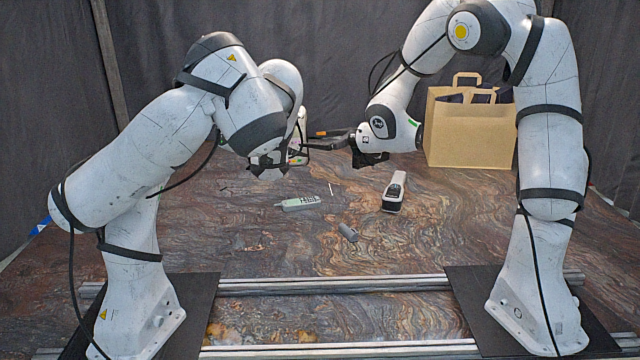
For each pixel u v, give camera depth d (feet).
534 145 2.594
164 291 3.077
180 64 6.281
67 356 2.908
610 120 4.868
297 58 6.242
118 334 2.821
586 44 5.199
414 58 3.128
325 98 6.531
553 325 2.835
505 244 4.171
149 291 2.978
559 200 2.449
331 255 4.076
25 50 4.450
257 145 2.263
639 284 3.606
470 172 5.597
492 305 3.227
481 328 3.069
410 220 4.595
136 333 2.838
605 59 4.910
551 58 2.421
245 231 4.469
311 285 3.565
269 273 3.856
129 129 2.307
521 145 2.698
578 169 2.502
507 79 2.749
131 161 2.332
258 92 2.267
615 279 3.672
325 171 5.708
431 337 3.160
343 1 5.947
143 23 6.029
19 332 3.263
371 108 3.710
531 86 2.518
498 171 5.607
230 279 3.640
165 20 5.987
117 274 2.885
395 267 3.896
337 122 6.744
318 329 3.255
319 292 3.599
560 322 2.836
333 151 6.303
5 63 4.126
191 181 5.523
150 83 6.376
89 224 2.488
